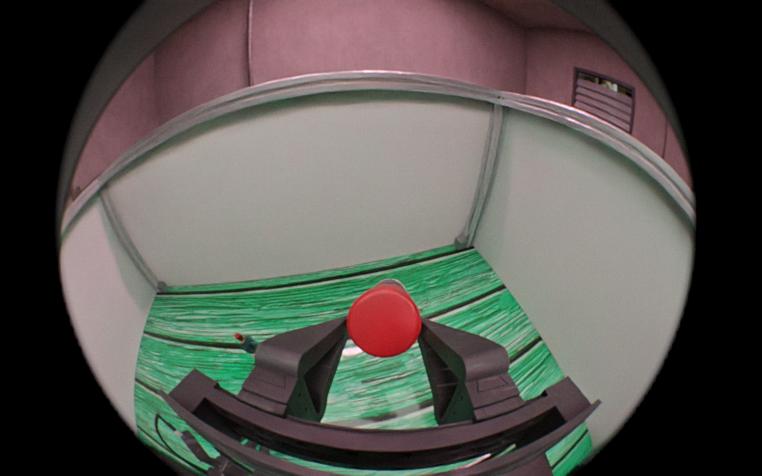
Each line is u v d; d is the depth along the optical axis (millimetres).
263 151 396
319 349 73
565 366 266
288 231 536
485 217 646
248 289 571
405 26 1119
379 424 276
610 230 203
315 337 78
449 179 573
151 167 287
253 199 453
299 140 407
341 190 508
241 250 527
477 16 1061
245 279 596
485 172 558
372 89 369
